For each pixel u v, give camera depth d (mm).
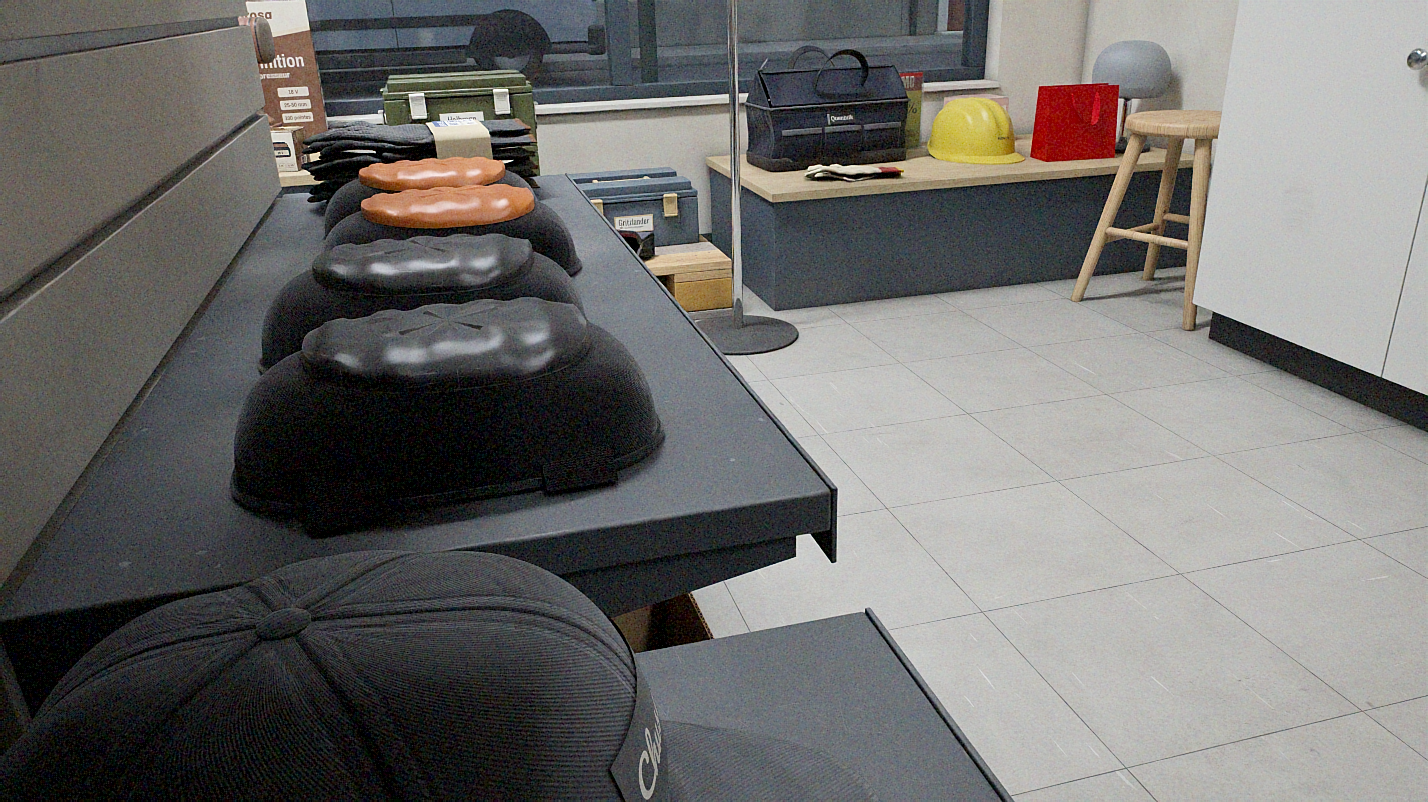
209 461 526
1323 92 1850
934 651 1248
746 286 2795
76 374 514
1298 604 1318
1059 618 1304
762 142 2788
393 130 1189
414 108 2355
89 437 521
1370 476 1643
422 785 228
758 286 2684
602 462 488
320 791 223
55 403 484
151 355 642
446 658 253
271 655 254
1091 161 2734
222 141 989
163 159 731
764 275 2619
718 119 2986
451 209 804
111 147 617
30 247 479
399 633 261
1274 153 1976
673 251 2589
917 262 2630
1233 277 2122
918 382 2088
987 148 2753
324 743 230
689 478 492
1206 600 1332
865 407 1973
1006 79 3180
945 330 2394
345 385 464
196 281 779
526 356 482
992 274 2702
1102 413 1912
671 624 964
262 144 1157
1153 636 1263
